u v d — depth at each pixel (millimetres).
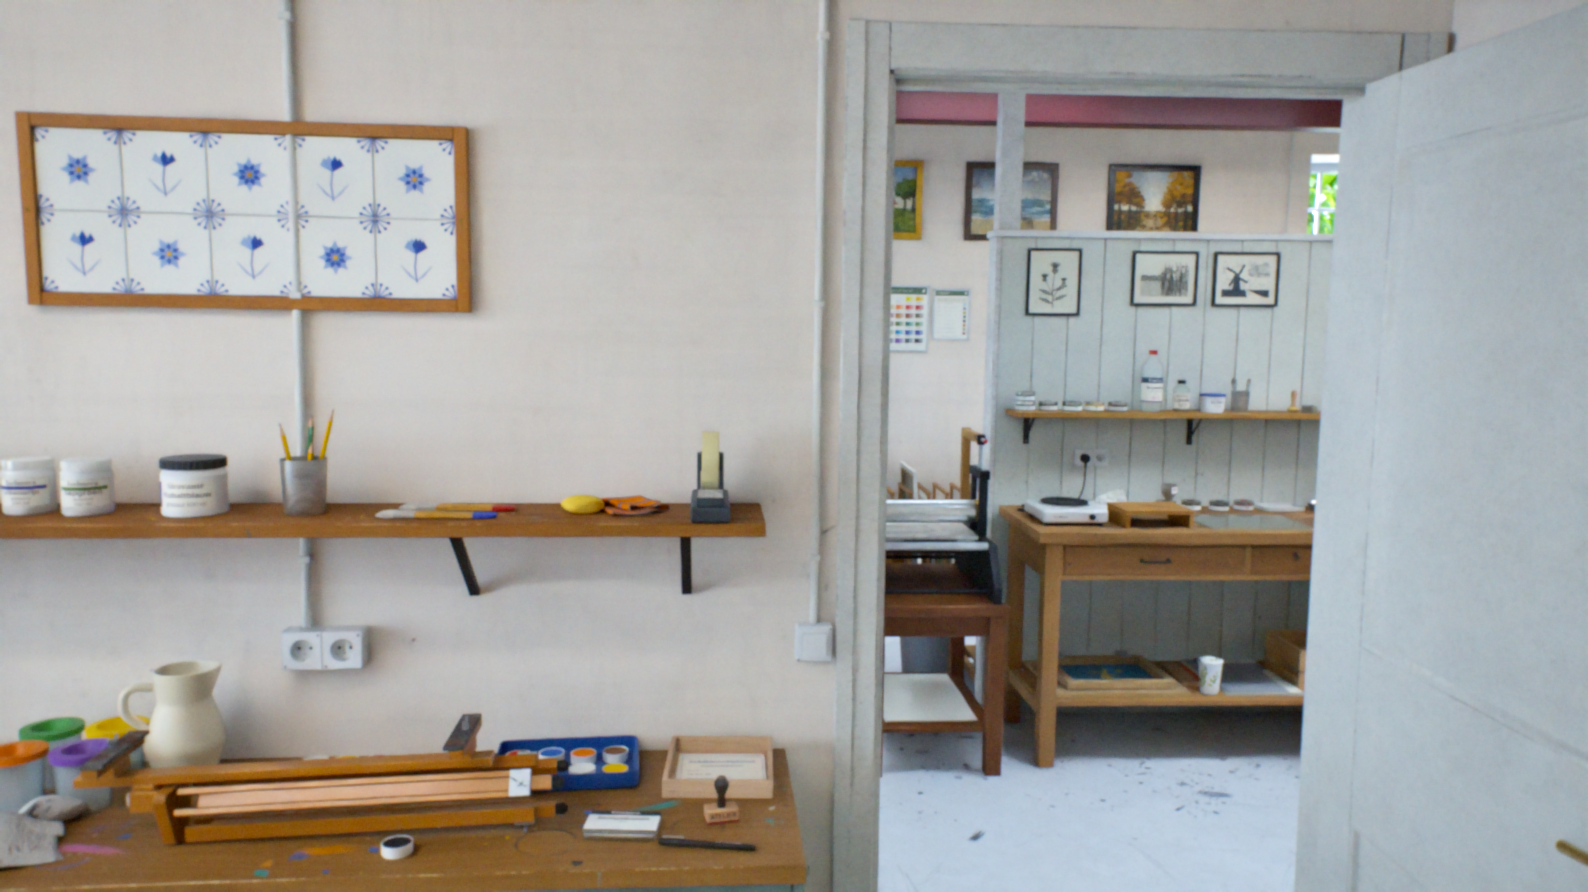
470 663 2080
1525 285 1651
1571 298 1561
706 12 1987
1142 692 4457
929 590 4260
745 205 2026
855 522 2081
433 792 1731
